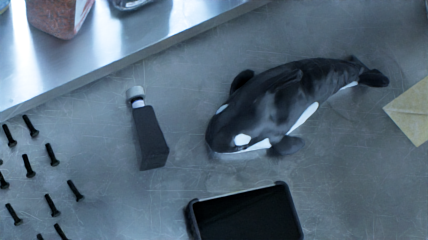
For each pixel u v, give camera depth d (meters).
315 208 1.685
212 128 1.671
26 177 1.697
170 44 0.949
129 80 1.754
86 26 0.927
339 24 1.791
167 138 1.721
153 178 1.699
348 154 1.715
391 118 1.735
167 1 0.935
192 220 1.638
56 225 1.660
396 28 1.790
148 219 1.676
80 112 1.735
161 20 0.929
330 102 1.745
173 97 1.745
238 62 1.767
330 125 1.732
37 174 1.699
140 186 1.694
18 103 0.902
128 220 1.675
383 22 1.793
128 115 1.734
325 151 1.717
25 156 1.696
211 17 0.931
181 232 1.670
